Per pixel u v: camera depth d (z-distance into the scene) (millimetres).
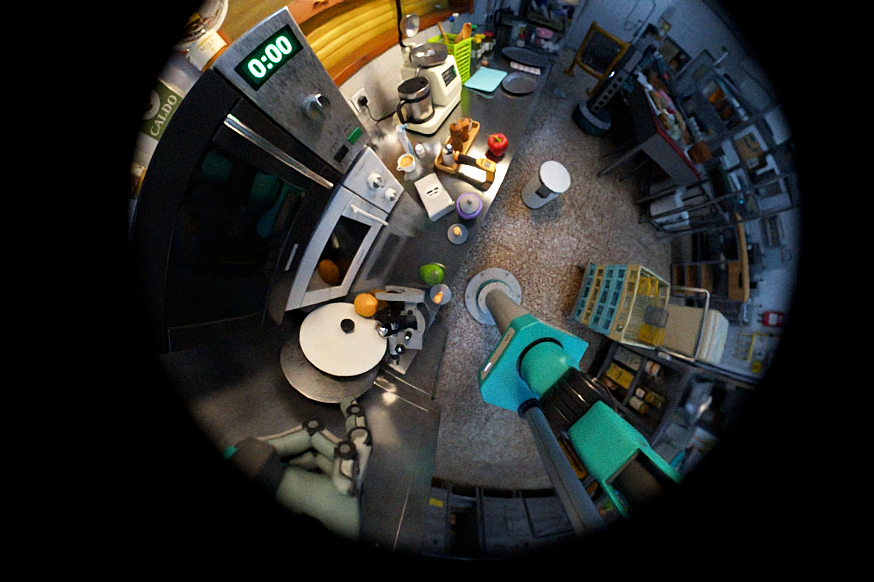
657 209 1163
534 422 232
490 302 921
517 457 707
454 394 978
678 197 955
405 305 406
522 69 782
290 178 164
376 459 117
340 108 193
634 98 1014
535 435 196
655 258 1278
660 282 675
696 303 926
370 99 579
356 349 293
